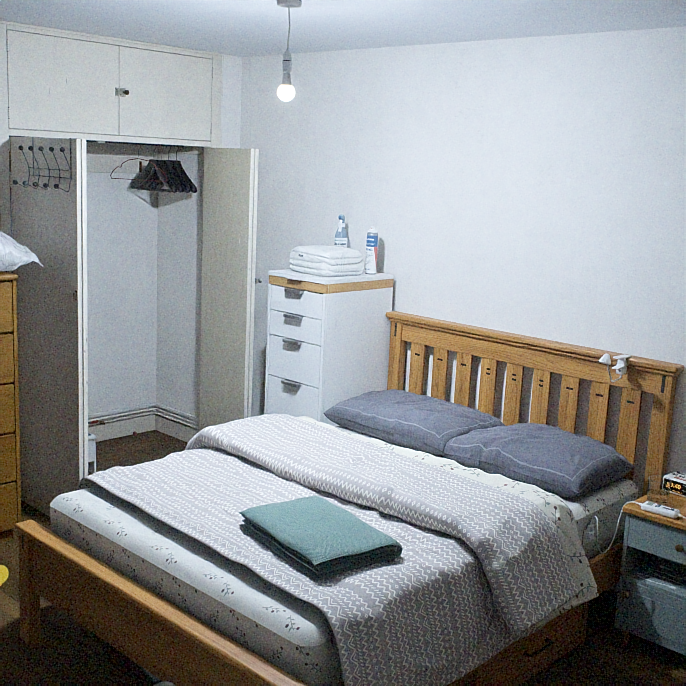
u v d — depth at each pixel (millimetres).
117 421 5773
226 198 4961
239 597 2581
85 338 4108
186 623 2625
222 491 3262
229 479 3384
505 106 4096
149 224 5718
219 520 3002
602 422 3860
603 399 3846
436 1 3228
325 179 4915
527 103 4017
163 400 5917
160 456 5465
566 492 3428
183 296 5651
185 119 5037
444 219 4395
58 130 4508
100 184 5425
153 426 5976
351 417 4170
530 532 2950
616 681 3260
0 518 4090
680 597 3311
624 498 3614
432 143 4397
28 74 4352
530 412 4102
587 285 3909
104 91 4654
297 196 5077
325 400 4379
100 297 5550
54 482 4387
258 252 5352
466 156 4269
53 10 3851
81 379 4141
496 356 4191
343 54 4732
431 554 2813
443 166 4367
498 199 4173
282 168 5137
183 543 2909
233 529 2915
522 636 2967
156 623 2735
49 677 3120
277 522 2847
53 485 4397
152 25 4158
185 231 5568
